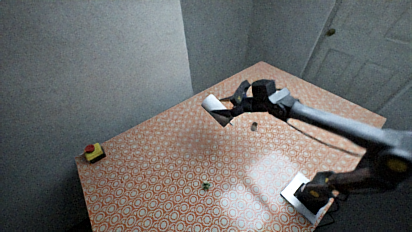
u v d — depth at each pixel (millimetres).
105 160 809
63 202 1134
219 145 852
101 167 783
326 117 417
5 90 631
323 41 1738
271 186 703
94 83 810
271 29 2060
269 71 1325
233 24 2097
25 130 748
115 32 739
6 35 554
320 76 1935
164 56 956
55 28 615
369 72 1556
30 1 543
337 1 1466
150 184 722
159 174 752
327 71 1848
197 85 2350
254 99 575
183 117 996
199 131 919
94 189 713
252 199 669
